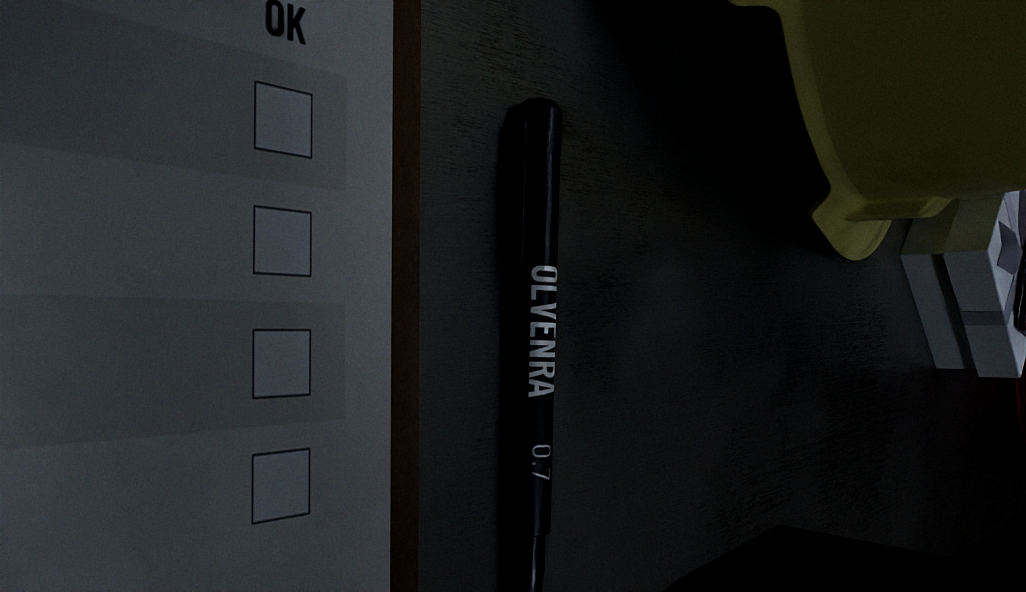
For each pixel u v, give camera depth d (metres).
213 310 0.174
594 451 0.274
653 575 0.298
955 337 0.499
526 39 0.251
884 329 0.458
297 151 0.189
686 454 0.314
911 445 0.488
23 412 0.149
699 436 0.321
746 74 0.348
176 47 0.169
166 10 0.167
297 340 0.189
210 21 0.174
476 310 0.236
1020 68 0.265
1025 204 0.504
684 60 0.314
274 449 0.184
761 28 0.283
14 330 0.148
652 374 0.298
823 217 0.353
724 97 0.335
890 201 0.352
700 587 0.099
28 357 0.149
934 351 0.512
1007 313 0.474
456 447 0.230
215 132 0.175
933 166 0.312
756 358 0.354
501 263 0.243
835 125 0.300
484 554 0.238
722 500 0.333
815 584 0.097
